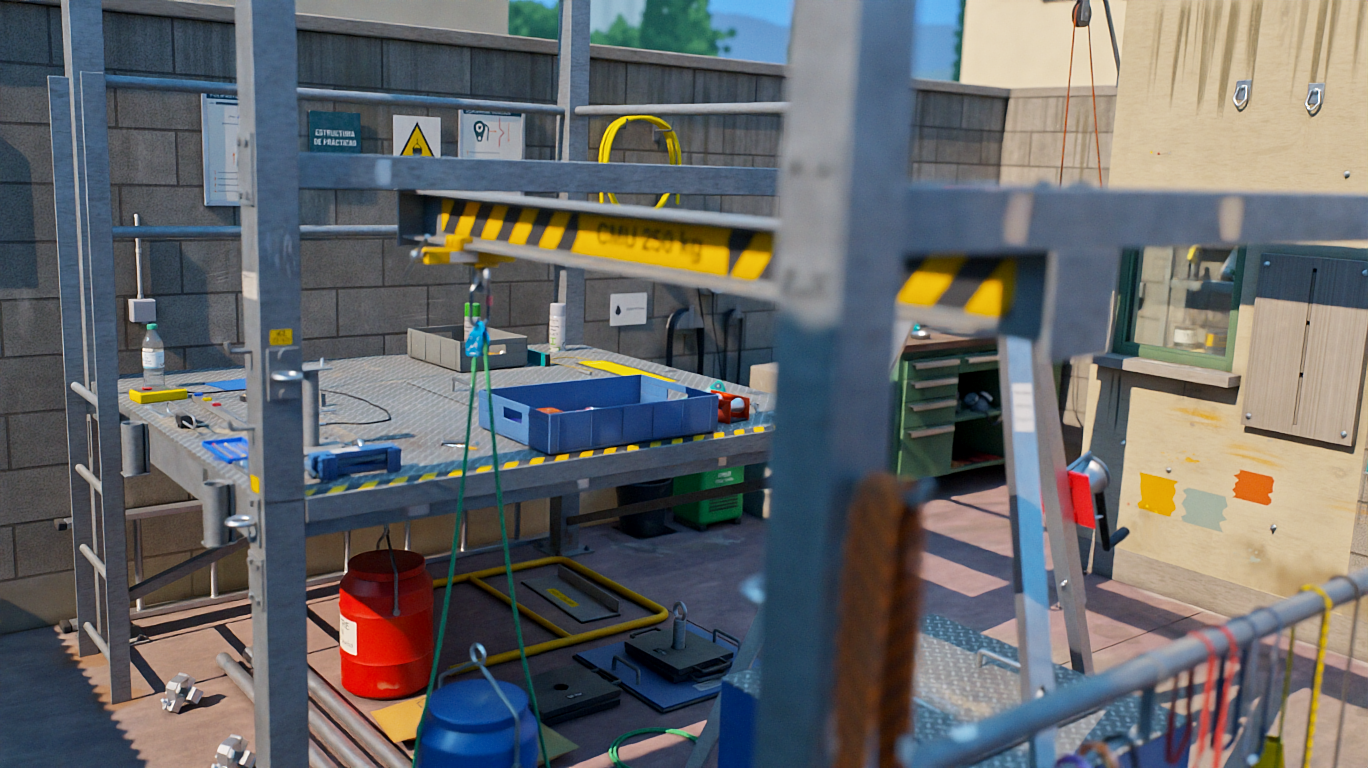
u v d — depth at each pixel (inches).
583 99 201.66
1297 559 186.24
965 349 256.79
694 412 142.30
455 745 113.41
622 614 187.14
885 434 53.67
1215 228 68.75
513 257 111.36
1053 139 277.76
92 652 165.52
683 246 86.79
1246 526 192.15
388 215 196.34
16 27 160.28
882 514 50.71
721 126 235.58
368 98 180.14
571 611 186.54
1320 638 92.87
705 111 174.51
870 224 50.93
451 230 114.52
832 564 52.90
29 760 137.25
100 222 141.47
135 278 174.27
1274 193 72.27
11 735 142.80
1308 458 183.69
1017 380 101.36
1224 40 188.74
